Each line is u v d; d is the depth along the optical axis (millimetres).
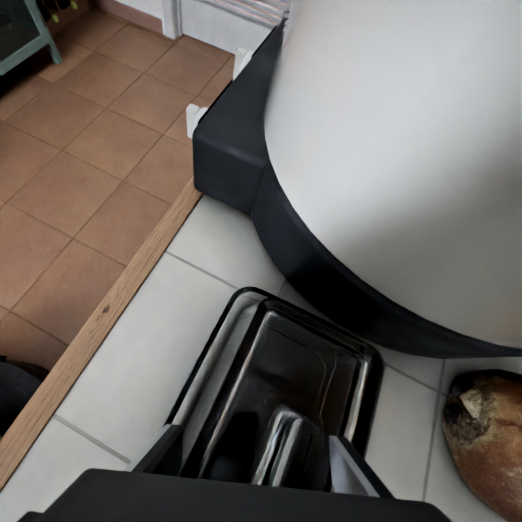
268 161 176
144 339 201
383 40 79
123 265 1149
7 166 1292
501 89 63
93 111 1478
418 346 169
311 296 193
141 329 203
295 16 122
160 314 209
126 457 172
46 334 1015
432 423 195
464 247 93
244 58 250
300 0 115
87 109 1480
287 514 56
